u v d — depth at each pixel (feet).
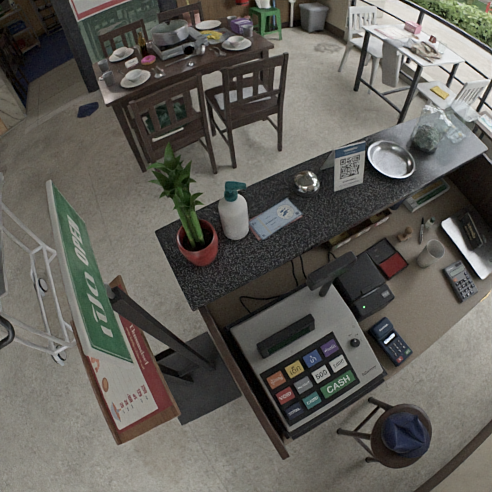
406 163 3.299
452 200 4.220
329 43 10.613
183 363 5.716
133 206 7.340
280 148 7.825
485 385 5.218
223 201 2.573
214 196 7.367
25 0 12.303
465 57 11.085
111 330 1.466
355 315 3.294
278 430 3.047
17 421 5.103
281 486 4.730
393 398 5.325
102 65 5.937
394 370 3.257
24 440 4.927
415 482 4.530
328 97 8.915
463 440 4.776
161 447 5.074
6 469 4.602
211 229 2.710
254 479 4.807
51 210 1.406
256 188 3.182
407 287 3.672
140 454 5.000
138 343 2.774
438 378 5.409
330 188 3.161
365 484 4.635
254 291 3.721
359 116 8.520
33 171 8.169
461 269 3.675
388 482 4.602
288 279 3.772
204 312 2.746
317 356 2.838
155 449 5.054
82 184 7.751
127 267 6.653
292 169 3.279
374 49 8.010
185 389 5.507
